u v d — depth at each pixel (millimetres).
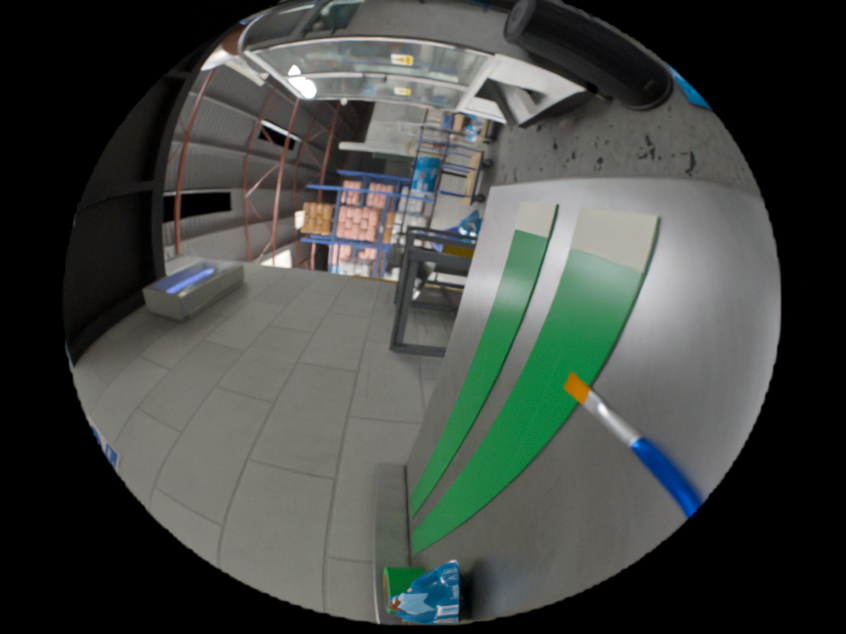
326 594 136
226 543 168
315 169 13711
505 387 155
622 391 67
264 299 1110
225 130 4803
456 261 745
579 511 59
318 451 472
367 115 17080
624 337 72
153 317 710
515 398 137
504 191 204
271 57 701
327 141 13202
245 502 287
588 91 776
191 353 627
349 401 651
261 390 598
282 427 506
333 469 437
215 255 6259
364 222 8412
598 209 91
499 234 207
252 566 141
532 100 1150
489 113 1573
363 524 324
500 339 174
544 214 135
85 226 295
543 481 89
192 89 2398
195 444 357
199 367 587
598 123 953
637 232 68
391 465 450
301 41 596
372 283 1585
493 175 2754
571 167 1279
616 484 51
